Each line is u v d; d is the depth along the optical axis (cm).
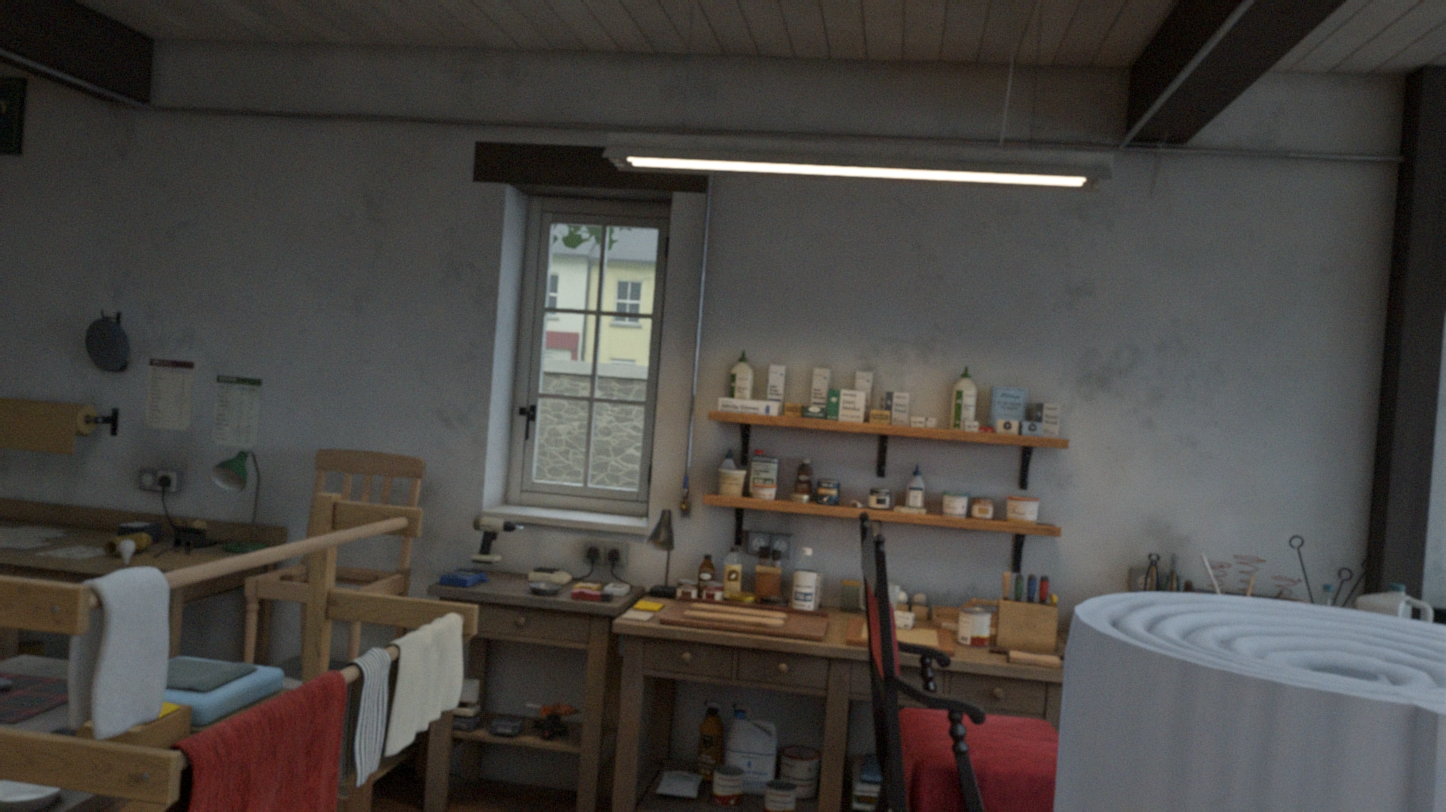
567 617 413.8
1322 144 411.8
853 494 438.2
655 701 444.0
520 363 487.7
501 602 414.3
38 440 475.0
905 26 394.8
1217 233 417.4
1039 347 427.4
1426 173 393.4
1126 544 422.2
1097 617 142.3
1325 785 107.8
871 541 314.4
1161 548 420.3
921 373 434.3
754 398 444.4
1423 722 104.5
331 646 472.3
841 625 404.1
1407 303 394.2
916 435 410.9
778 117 443.2
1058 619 426.1
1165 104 367.5
